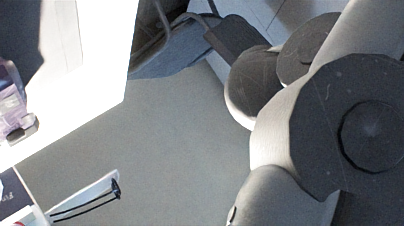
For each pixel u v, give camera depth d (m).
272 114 0.088
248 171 3.937
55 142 3.830
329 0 2.511
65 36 0.532
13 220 1.221
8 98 0.352
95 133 3.871
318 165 0.079
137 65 2.606
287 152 0.079
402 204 0.080
